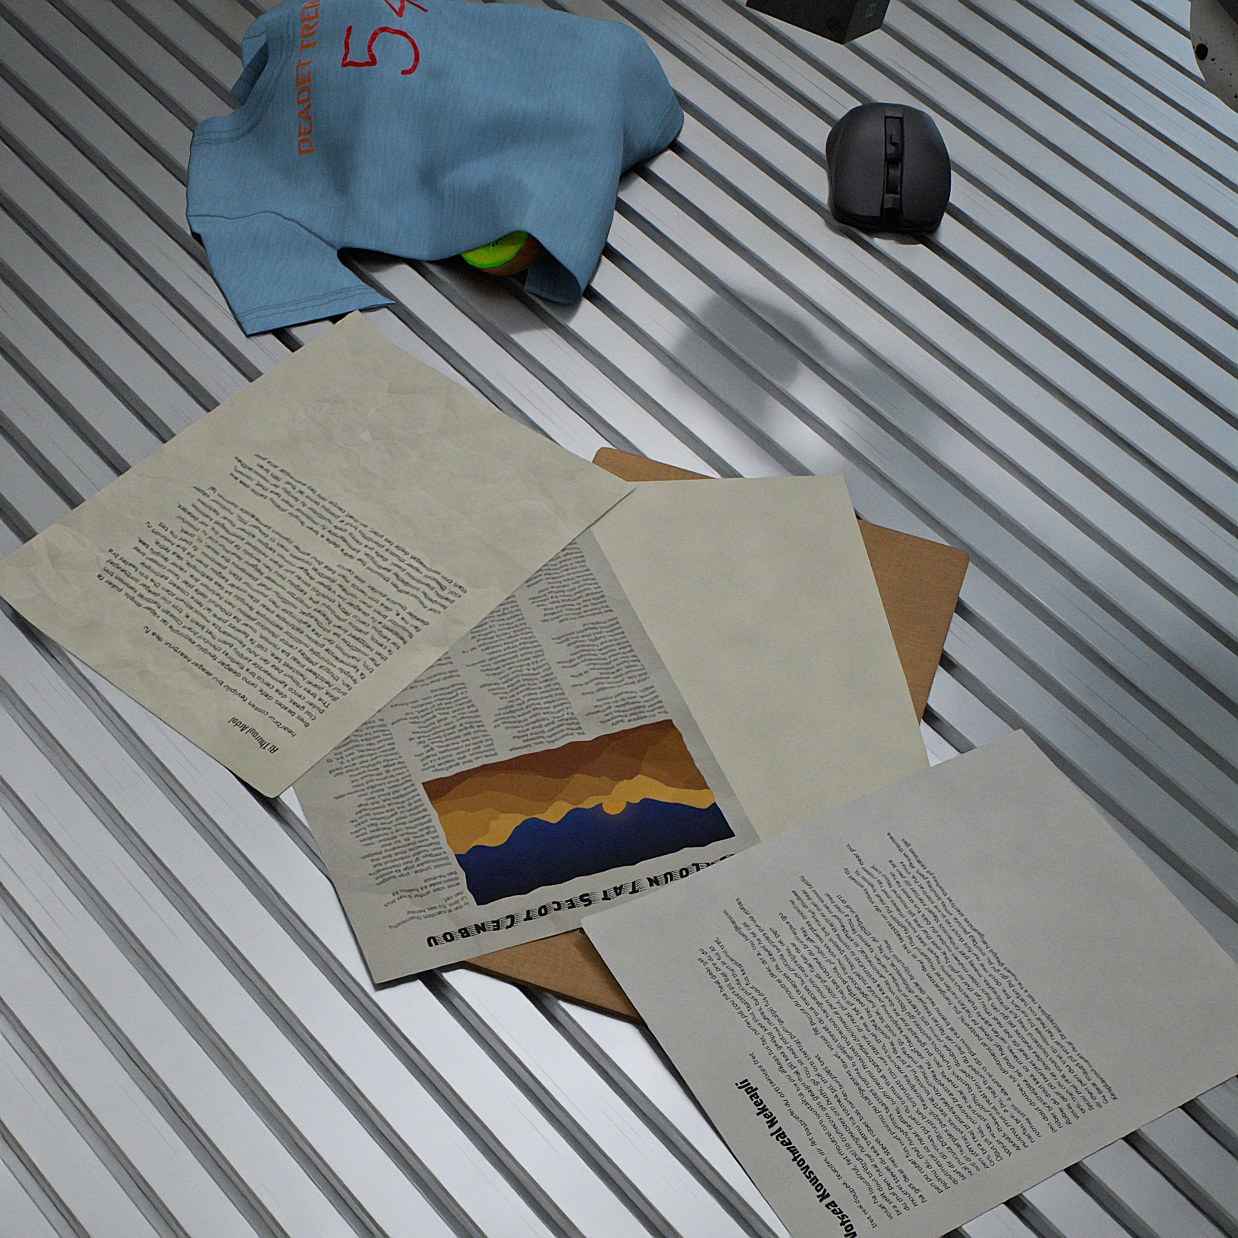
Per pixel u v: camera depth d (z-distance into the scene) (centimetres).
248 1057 103.4
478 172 135.2
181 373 130.0
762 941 108.3
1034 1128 103.7
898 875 111.1
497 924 108.0
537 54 139.6
